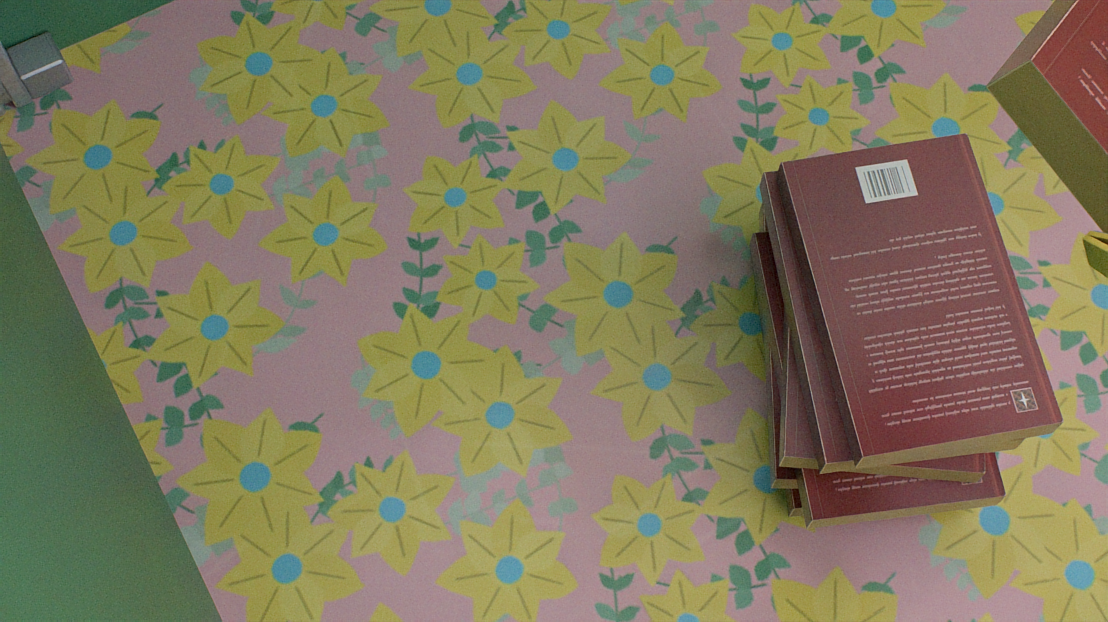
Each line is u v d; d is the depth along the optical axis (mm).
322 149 948
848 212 809
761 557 844
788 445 795
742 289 910
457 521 852
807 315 805
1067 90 460
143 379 886
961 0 994
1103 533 850
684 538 849
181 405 880
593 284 911
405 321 901
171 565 733
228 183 938
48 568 450
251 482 861
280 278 912
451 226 927
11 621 375
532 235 924
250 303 906
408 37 982
